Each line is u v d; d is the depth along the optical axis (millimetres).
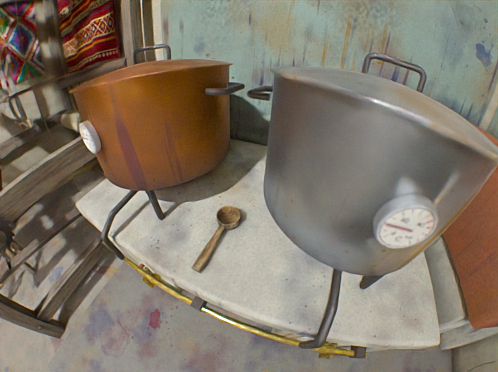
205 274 297
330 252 201
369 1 288
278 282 293
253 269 313
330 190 163
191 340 489
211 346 481
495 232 142
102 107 203
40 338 277
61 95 874
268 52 492
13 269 313
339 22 362
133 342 433
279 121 204
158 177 305
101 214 375
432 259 306
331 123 135
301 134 169
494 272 119
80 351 327
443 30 233
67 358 279
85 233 775
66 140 1064
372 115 107
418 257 314
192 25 494
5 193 213
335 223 176
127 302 554
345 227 169
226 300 263
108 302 529
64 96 881
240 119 680
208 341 495
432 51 288
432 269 293
